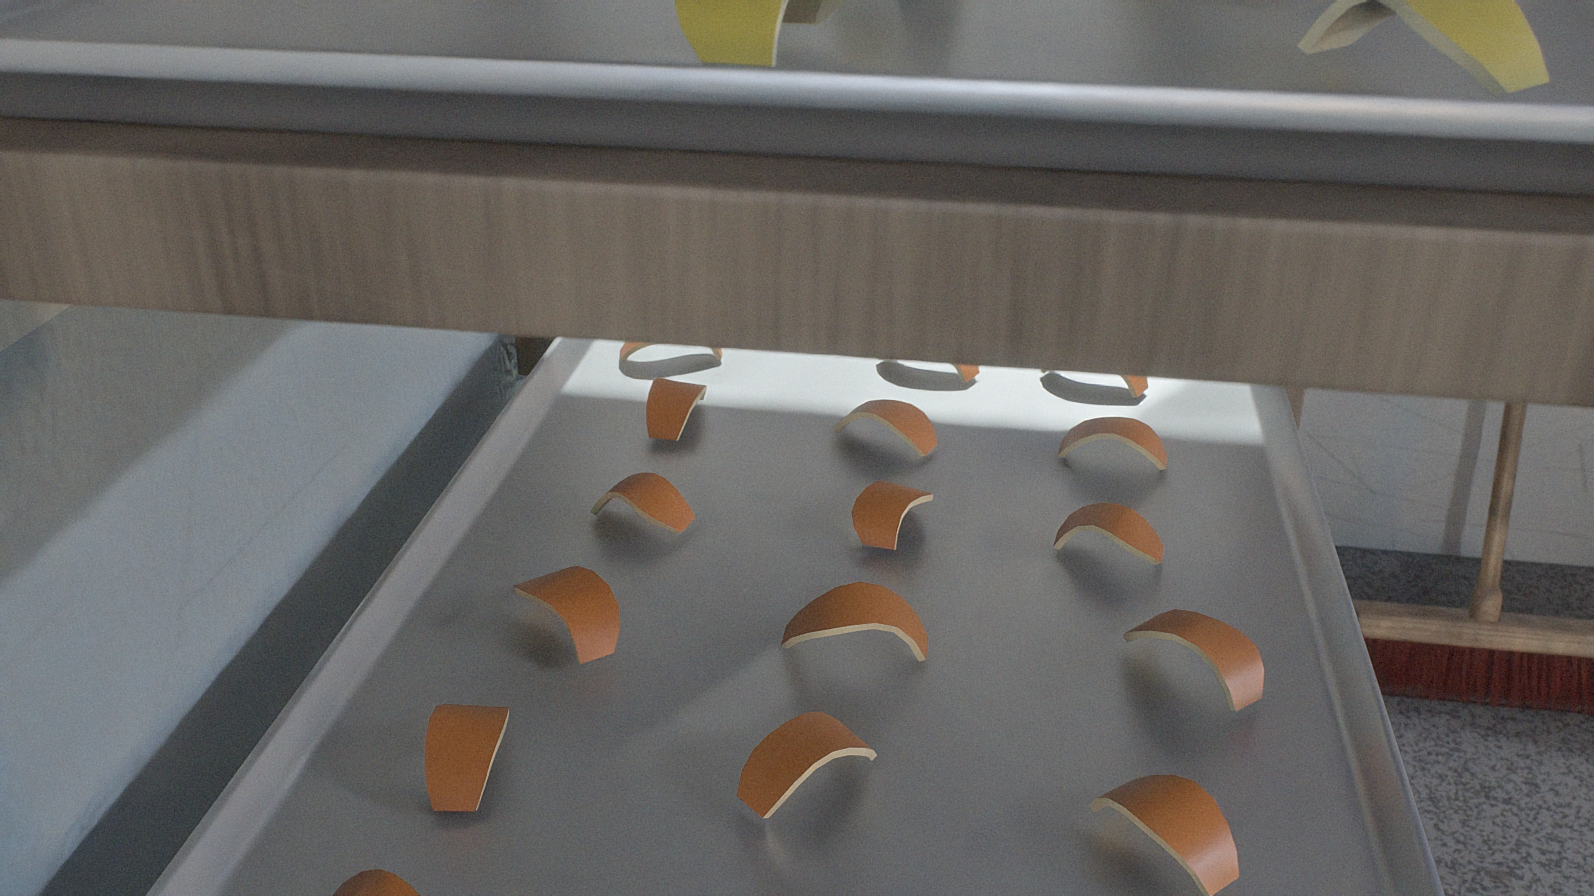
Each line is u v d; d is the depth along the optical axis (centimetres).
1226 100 23.3
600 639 59.3
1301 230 23.3
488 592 64.0
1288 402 76.9
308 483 66.2
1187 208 23.7
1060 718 56.5
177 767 57.0
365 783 53.1
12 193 26.6
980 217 24.1
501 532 68.3
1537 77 28.6
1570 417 201.6
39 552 47.7
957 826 51.2
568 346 84.3
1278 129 23.7
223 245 26.5
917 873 49.3
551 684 58.2
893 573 65.4
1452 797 168.2
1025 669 59.2
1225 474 73.5
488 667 59.2
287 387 63.5
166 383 54.3
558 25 34.7
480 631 61.4
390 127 26.6
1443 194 24.3
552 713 56.6
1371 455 208.6
